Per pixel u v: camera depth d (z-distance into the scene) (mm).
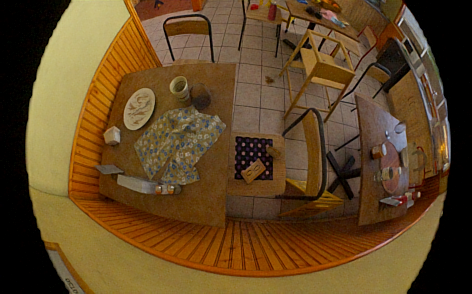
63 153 349
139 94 702
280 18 1242
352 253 399
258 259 476
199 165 633
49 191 209
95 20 333
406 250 174
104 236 303
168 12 1952
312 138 657
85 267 117
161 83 723
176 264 346
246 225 1065
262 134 962
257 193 887
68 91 332
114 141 614
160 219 785
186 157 619
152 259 325
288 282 305
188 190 611
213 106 690
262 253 537
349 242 531
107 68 610
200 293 239
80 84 415
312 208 861
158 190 524
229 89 709
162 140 653
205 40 1714
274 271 354
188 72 734
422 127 745
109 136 585
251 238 744
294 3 934
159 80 728
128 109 684
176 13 1923
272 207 1300
